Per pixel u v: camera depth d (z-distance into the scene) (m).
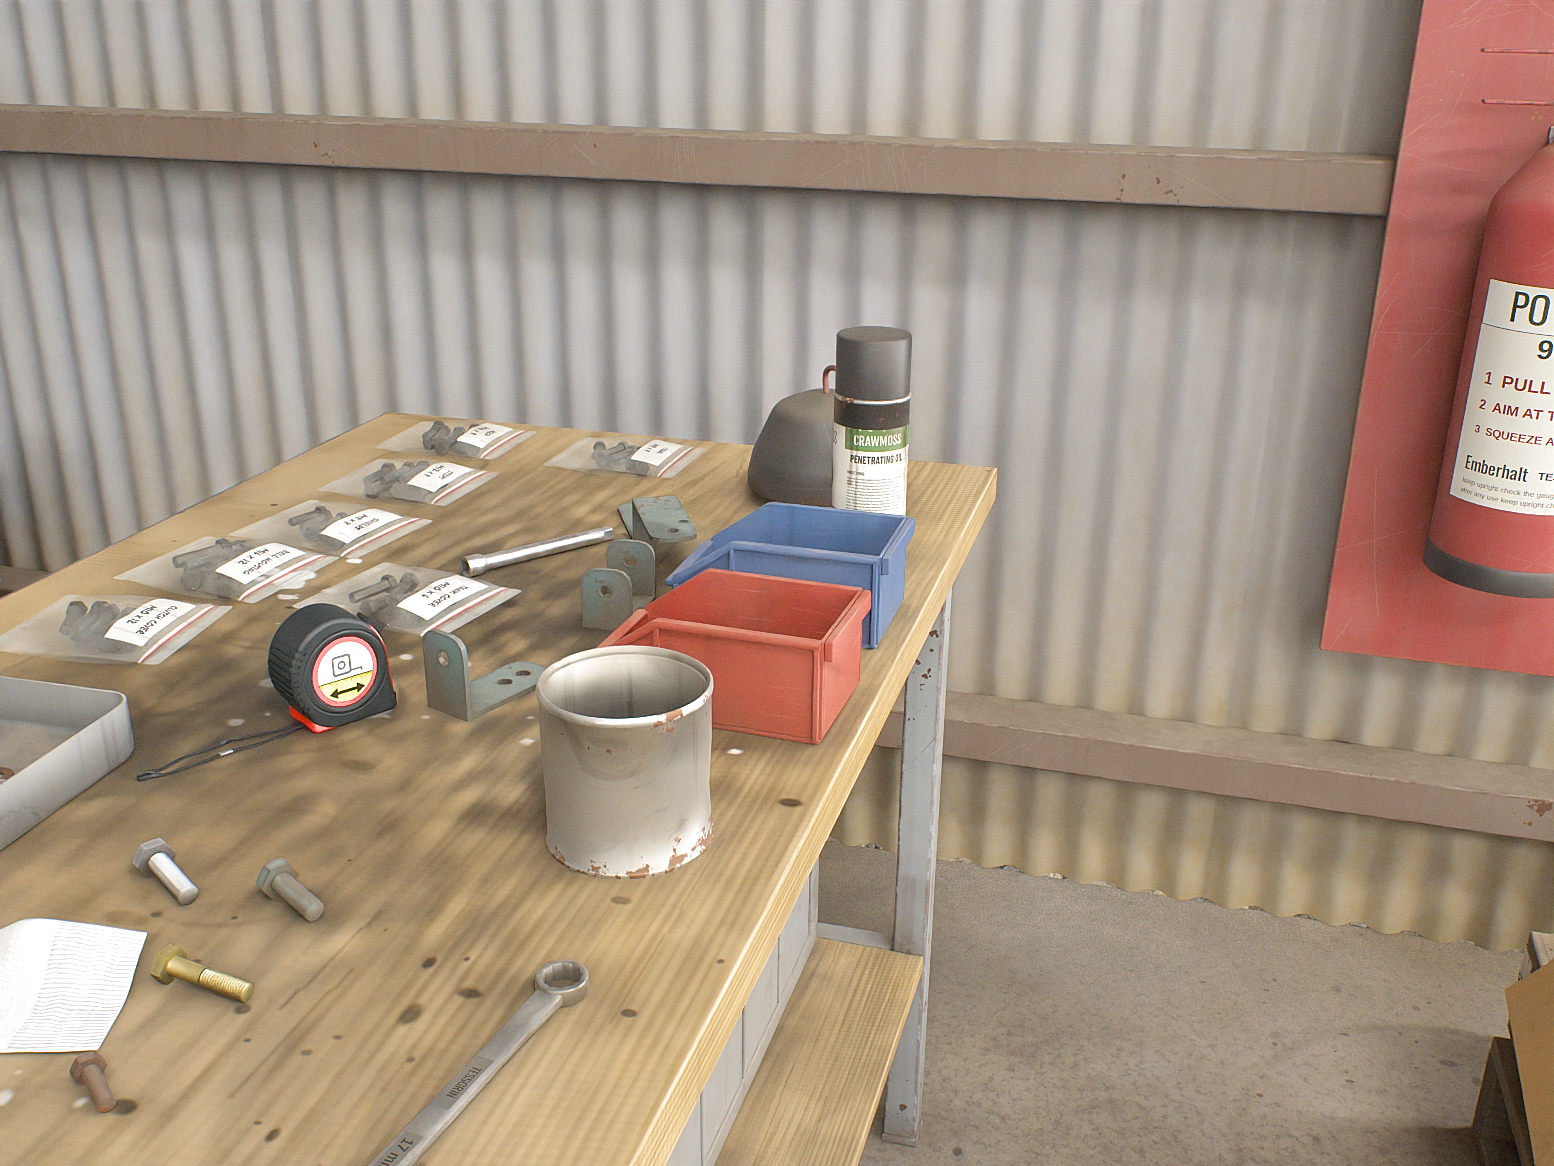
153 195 2.408
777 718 0.984
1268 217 1.941
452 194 2.263
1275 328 2.001
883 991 1.658
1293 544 2.088
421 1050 0.695
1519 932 2.207
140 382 2.543
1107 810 2.326
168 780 0.928
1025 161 1.904
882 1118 1.870
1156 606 2.172
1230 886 2.294
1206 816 2.279
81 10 2.322
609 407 2.310
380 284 2.347
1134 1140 1.839
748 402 2.245
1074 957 2.188
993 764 2.340
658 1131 0.659
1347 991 2.121
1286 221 1.948
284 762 0.952
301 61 2.251
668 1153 0.678
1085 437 2.120
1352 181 1.806
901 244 2.100
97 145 2.272
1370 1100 1.911
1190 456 2.085
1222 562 2.119
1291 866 2.255
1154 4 1.895
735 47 2.066
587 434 1.666
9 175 2.456
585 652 0.877
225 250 2.393
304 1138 0.641
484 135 2.094
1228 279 1.997
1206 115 1.922
